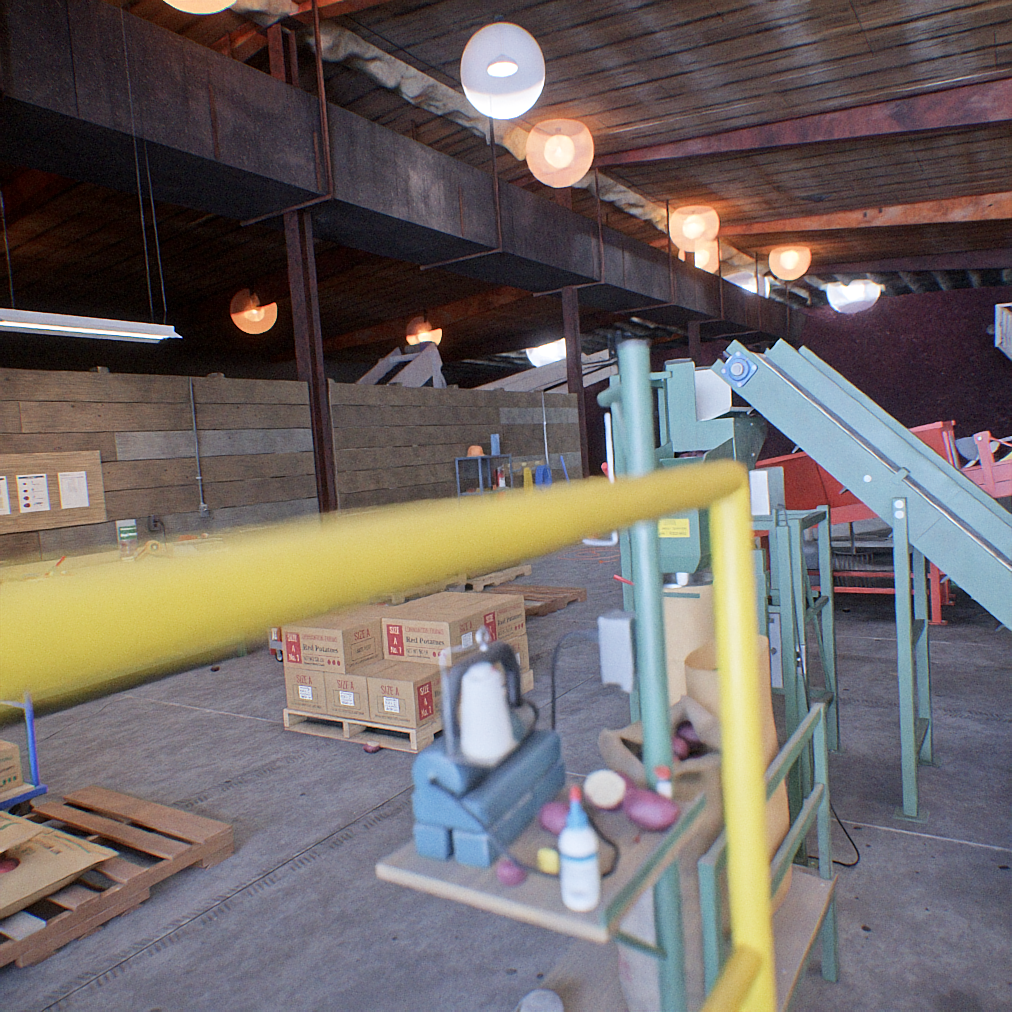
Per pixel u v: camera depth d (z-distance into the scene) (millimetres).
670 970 1374
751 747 886
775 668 3904
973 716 4281
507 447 11806
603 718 4655
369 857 3220
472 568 453
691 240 17310
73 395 6439
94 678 272
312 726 4821
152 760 4489
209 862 3220
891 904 2659
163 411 7110
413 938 2657
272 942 2691
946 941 2451
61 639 252
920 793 3439
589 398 28834
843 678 5082
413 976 2463
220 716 5213
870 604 7116
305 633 4735
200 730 4951
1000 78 10181
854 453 3254
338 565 355
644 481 660
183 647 296
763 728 2117
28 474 6120
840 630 6282
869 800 3407
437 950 2584
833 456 3297
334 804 3742
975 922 2534
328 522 8883
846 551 10228
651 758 1353
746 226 18006
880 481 3213
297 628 4767
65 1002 2456
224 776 4180
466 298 22147
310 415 8570
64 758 4622
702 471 777
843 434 3269
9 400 6034
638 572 1334
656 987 1681
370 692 4491
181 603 289
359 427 9196
